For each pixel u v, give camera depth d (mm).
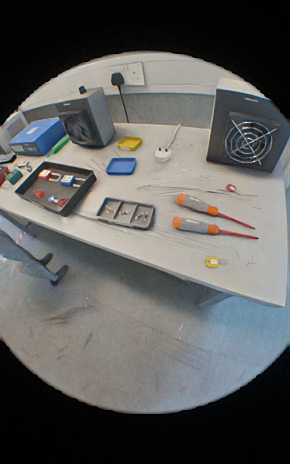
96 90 466
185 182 451
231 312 983
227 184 427
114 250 378
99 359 952
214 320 977
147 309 1073
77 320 1095
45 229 1566
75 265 1317
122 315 1075
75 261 1335
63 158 619
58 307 1159
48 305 1175
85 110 479
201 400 752
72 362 955
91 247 1381
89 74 557
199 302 989
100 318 1084
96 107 494
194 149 521
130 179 491
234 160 409
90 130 530
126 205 437
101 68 524
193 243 357
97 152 597
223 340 911
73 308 1142
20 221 1691
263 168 413
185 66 439
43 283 1275
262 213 367
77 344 1013
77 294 1191
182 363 884
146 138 595
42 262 1322
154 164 510
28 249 1475
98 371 915
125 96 652
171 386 826
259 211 371
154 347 951
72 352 989
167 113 659
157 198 437
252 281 298
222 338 917
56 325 1092
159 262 346
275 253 316
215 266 321
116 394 833
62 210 429
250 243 336
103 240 395
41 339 1050
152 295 1114
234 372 806
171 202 423
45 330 1081
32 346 1027
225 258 329
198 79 464
